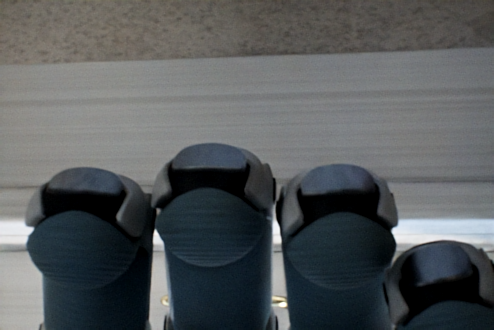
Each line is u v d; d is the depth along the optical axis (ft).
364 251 0.326
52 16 2.324
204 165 0.341
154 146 2.130
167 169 0.354
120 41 2.274
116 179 0.363
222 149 0.362
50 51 2.301
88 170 0.365
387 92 2.065
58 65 2.222
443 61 2.059
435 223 1.896
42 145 2.180
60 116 2.190
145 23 2.274
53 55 2.297
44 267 0.347
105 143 2.153
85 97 2.190
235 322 0.439
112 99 2.177
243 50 2.212
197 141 2.115
